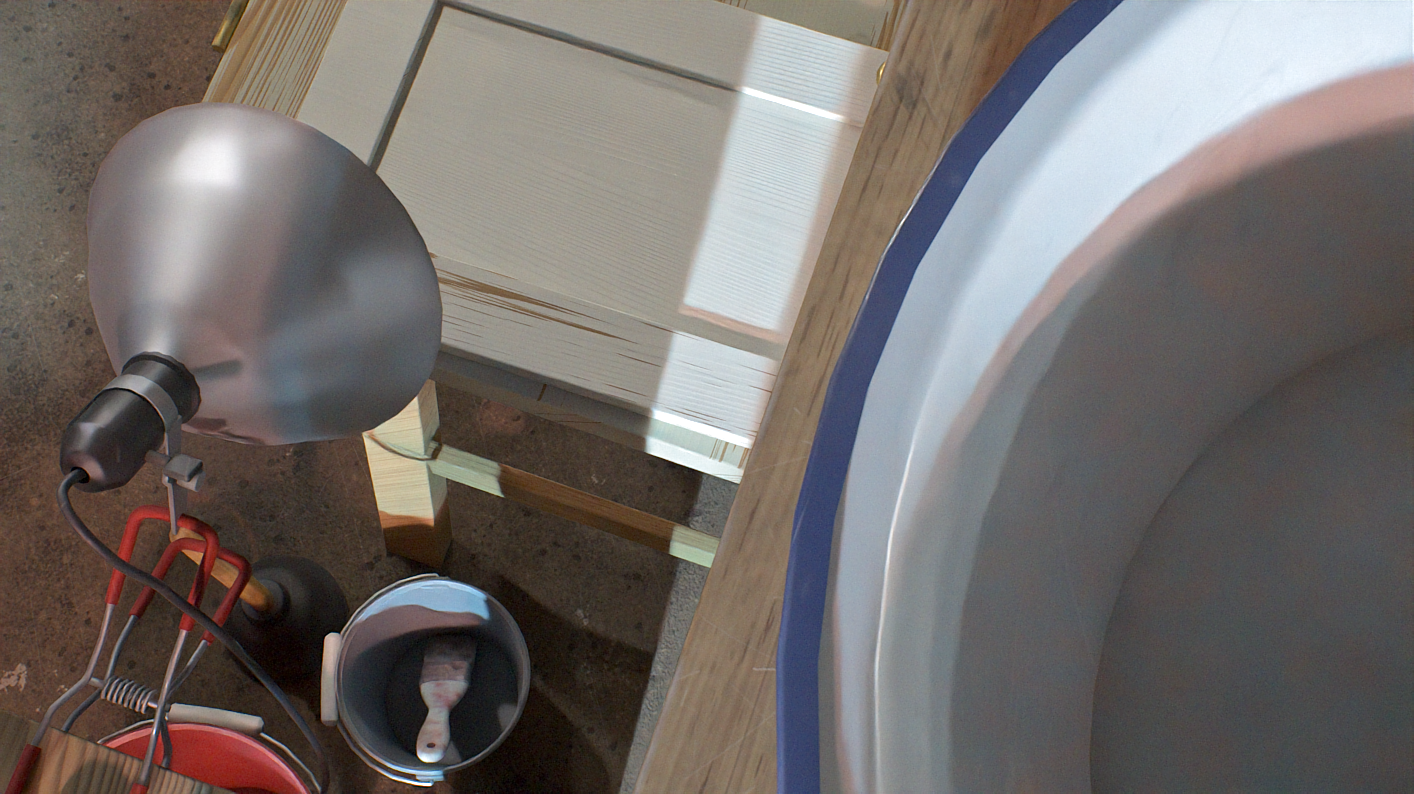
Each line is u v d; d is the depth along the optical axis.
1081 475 0.326
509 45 1.172
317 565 1.917
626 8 1.173
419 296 0.967
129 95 2.102
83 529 0.827
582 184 1.143
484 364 1.117
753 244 1.133
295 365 0.928
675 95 1.163
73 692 0.923
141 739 1.645
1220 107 0.304
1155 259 0.316
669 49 1.165
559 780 1.875
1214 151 0.310
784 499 0.366
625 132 1.154
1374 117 0.328
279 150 0.932
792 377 0.374
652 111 1.159
